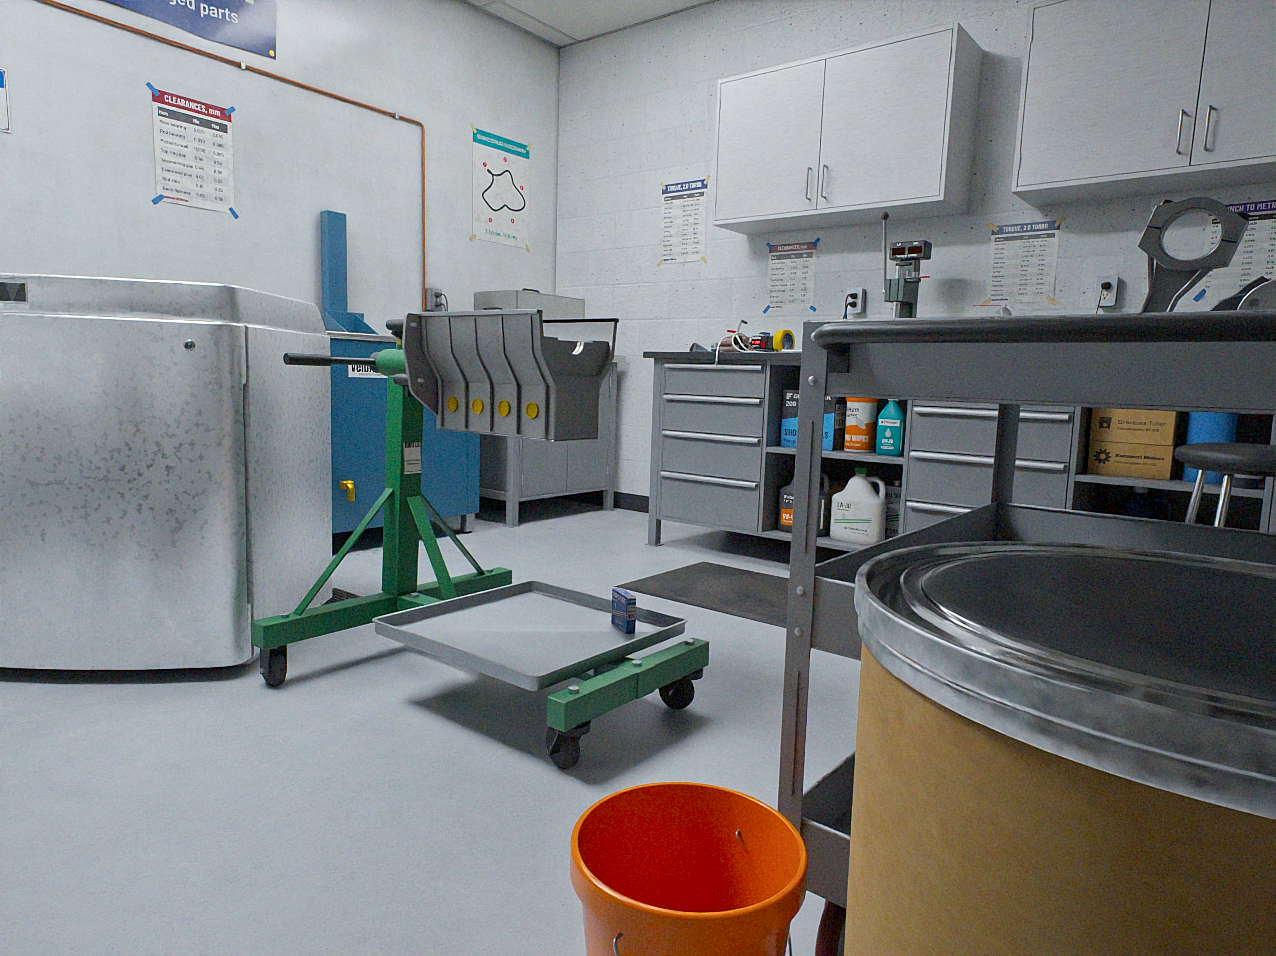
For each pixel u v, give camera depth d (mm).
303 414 2381
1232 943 352
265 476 2143
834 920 1050
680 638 2481
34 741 1709
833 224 3838
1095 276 3249
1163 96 2812
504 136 4623
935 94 3266
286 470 2274
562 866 1323
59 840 1366
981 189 3487
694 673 1904
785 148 3679
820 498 3368
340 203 3885
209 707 1890
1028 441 2784
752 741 1796
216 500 1989
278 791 1530
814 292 3986
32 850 1338
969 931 433
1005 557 662
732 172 3855
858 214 3595
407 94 4114
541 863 1329
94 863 1306
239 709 1883
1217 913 354
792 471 3616
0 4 2863
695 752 1734
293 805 1483
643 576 3230
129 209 3209
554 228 4995
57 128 3012
